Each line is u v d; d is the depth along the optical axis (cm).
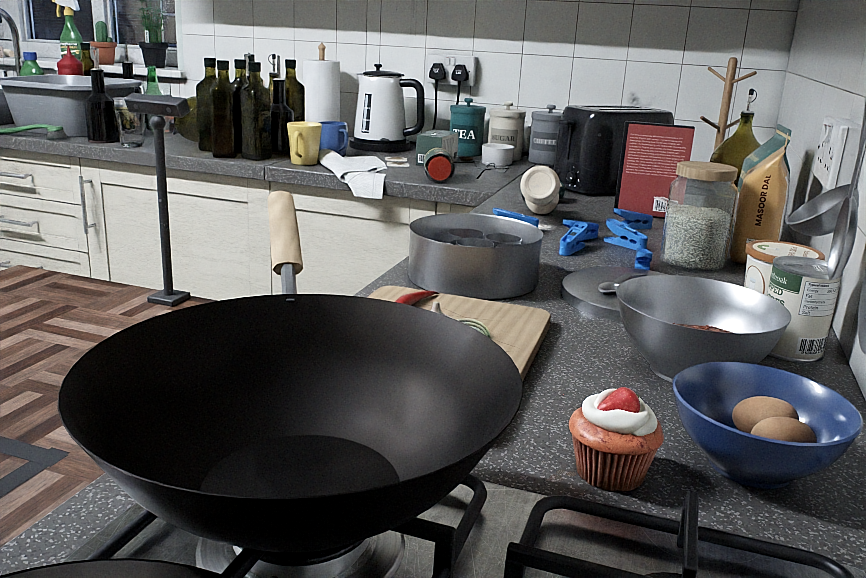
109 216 213.9
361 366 59.3
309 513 35.9
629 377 81.3
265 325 59.4
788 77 191.2
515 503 57.5
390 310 59.8
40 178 218.3
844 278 96.4
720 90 205.4
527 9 215.9
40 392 111.5
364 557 50.8
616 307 97.1
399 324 59.3
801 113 158.2
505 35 220.0
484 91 226.8
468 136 216.6
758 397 66.2
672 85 209.1
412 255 106.8
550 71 218.8
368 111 216.5
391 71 218.5
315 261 195.5
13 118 222.3
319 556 47.0
